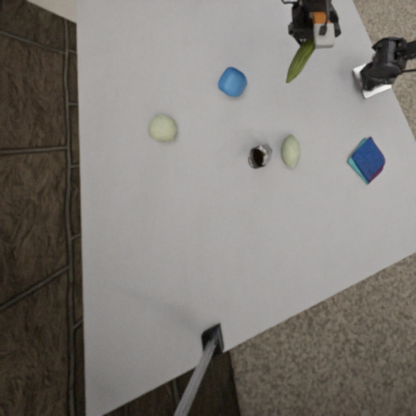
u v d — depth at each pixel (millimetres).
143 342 431
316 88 572
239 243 476
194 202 500
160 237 482
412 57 359
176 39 619
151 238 482
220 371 965
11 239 477
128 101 570
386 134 537
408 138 533
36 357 459
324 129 542
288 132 541
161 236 482
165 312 444
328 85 574
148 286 457
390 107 555
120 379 416
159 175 518
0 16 584
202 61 599
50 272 522
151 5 652
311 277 457
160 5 651
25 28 634
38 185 551
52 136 615
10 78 564
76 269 574
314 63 592
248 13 639
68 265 560
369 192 501
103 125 553
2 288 444
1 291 442
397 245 471
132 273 464
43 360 468
